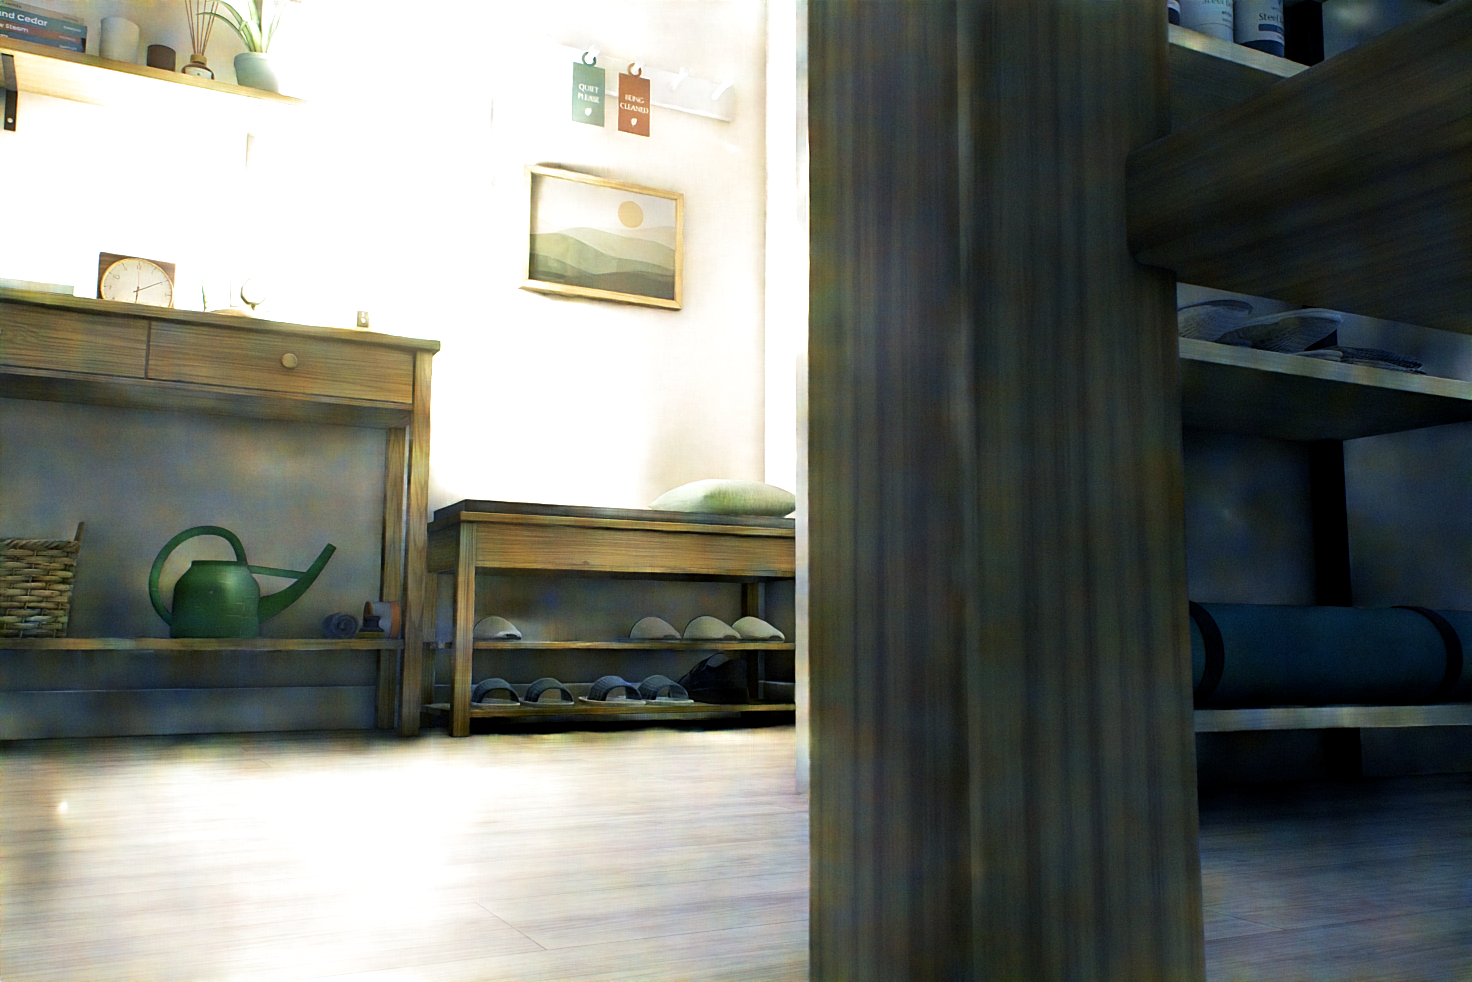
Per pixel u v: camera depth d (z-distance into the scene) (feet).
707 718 9.988
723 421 10.396
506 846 3.684
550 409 9.696
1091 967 0.565
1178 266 0.633
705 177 10.567
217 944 2.498
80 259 8.292
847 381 0.654
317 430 8.868
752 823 4.171
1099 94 0.627
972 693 0.553
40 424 8.081
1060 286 0.601
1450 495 6.464
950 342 0.577
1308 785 5.499
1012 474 0.575
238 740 7.705
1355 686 4.574
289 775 5.664
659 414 10.128
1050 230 0.602
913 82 0.616
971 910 0.542
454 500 9.269
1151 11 0.651
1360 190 0.529
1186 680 0.612
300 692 8.586
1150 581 0.608
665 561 8.792
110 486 8.226
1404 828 4.221
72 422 8.166
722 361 10.453
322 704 8.644
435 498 9.205
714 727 8.982
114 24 8.204
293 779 5.497
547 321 9.763
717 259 10.536
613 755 6.691
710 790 5.106
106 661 8.109
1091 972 0.565
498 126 9.750
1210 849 3.723
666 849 3.637
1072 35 0.623
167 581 8.321
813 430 0.682
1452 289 0.674
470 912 2.784
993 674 0.558
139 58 8.597
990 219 0.586
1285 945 2.538
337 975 2.262
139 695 8.134
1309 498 5.969
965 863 0.546
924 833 0.571
